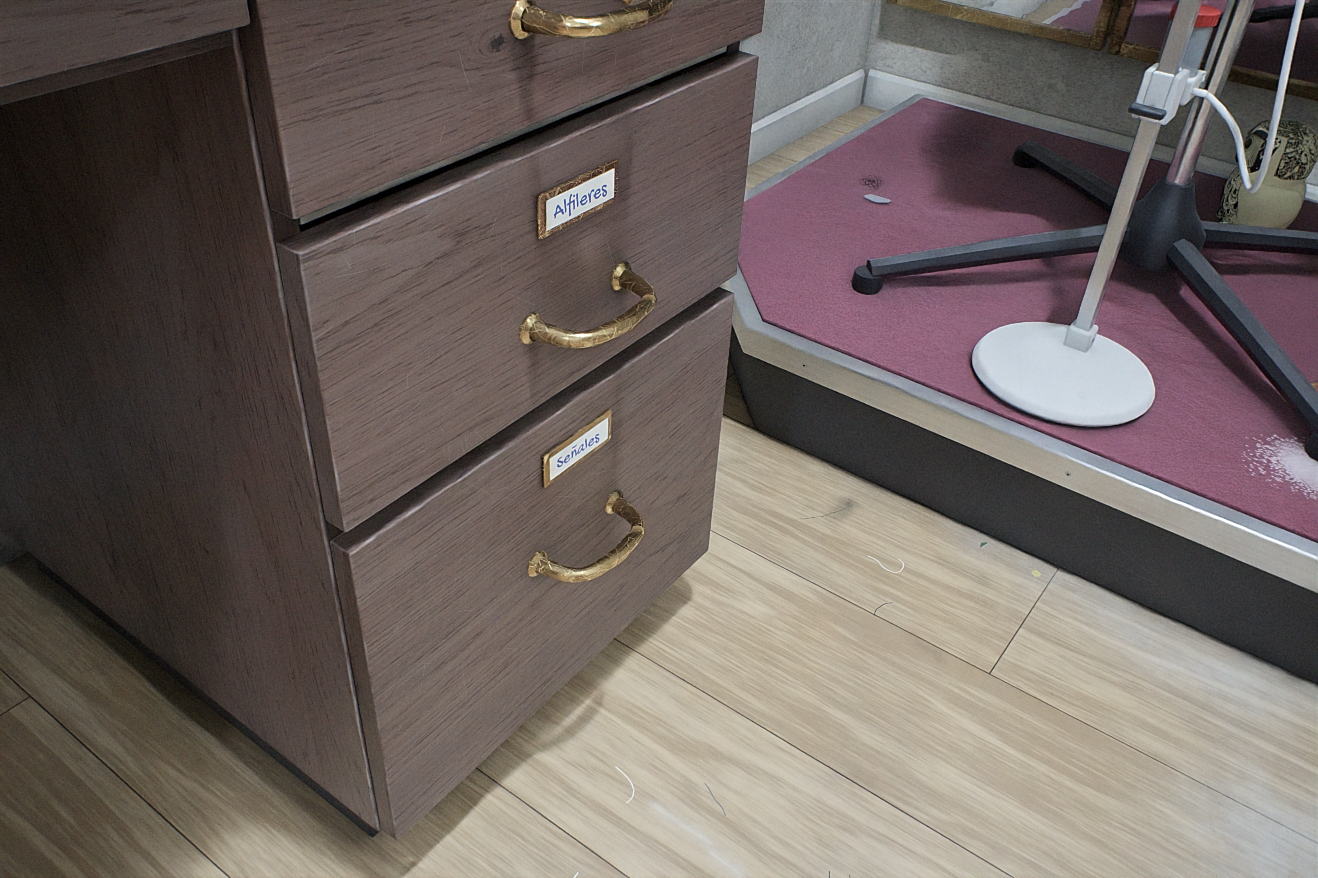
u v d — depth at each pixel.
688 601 1.099
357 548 0.624
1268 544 0.982
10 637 1.020
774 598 1.108
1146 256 1.296
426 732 0.763
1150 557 1.095
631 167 0.695
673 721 0.979
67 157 0.596
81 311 0.681
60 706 0.960
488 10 0.541
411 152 0.537
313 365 0.544
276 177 0.488
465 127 0.560
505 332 0.656
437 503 0.668
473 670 0.781
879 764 0.952
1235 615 1.068
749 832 0.892
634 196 0.710
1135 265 1.310
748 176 1.953
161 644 0.900
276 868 0.847
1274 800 0.941
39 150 0.612
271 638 0.746
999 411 1.114
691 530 1.000
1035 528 1.161
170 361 0.638
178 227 0.558
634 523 0.827
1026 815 0.918
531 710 0.881
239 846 0.861
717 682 1.017
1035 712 1.006
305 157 0.486
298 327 0.536
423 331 0.596
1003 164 1.639
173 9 0.411
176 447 0.691
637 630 1.064
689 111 0.723
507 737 0.865
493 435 0.715
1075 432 1.090
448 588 0.714
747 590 1.116
